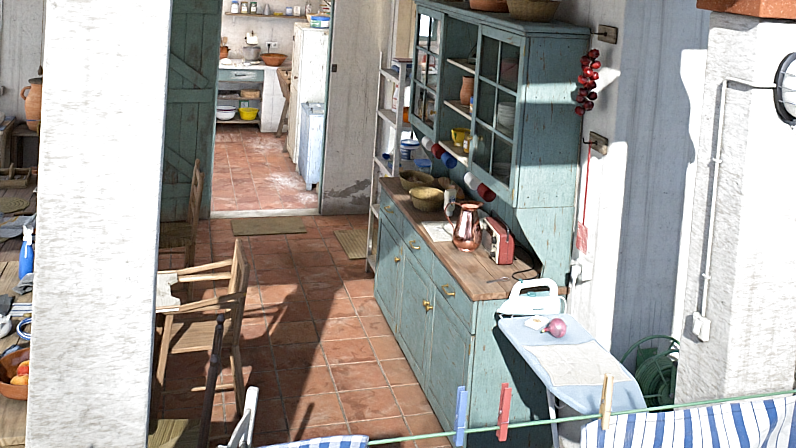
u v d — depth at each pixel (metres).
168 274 3.803
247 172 8.284
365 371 4.543
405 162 5.787
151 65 1.760
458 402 1.036
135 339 1.791
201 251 6.103
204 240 6.329
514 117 4.032
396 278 4.817
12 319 3.288
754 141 2.289
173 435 3.101
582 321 3.603
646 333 3.560
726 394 2.327
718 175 2.407
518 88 3.614
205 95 6.680
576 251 3.691
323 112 7.909
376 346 4.840
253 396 2.657
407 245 4.644
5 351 3.026
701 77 3.551
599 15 3.609
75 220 1.734
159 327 3.802
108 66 1.732
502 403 1.049
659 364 3.415
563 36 3.612
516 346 3.177
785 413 1.207
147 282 1.791
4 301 3.400
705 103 2.487
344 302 5.408
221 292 5.420
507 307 3.458
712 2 2.434
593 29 3.655
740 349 2.327
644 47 3.449
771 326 2.358
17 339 3.133
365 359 4.677
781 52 2.297
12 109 6.288
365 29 7.139
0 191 4.843
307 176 7.794
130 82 1.749
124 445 1.800
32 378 1.731
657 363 3.348
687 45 3.517
